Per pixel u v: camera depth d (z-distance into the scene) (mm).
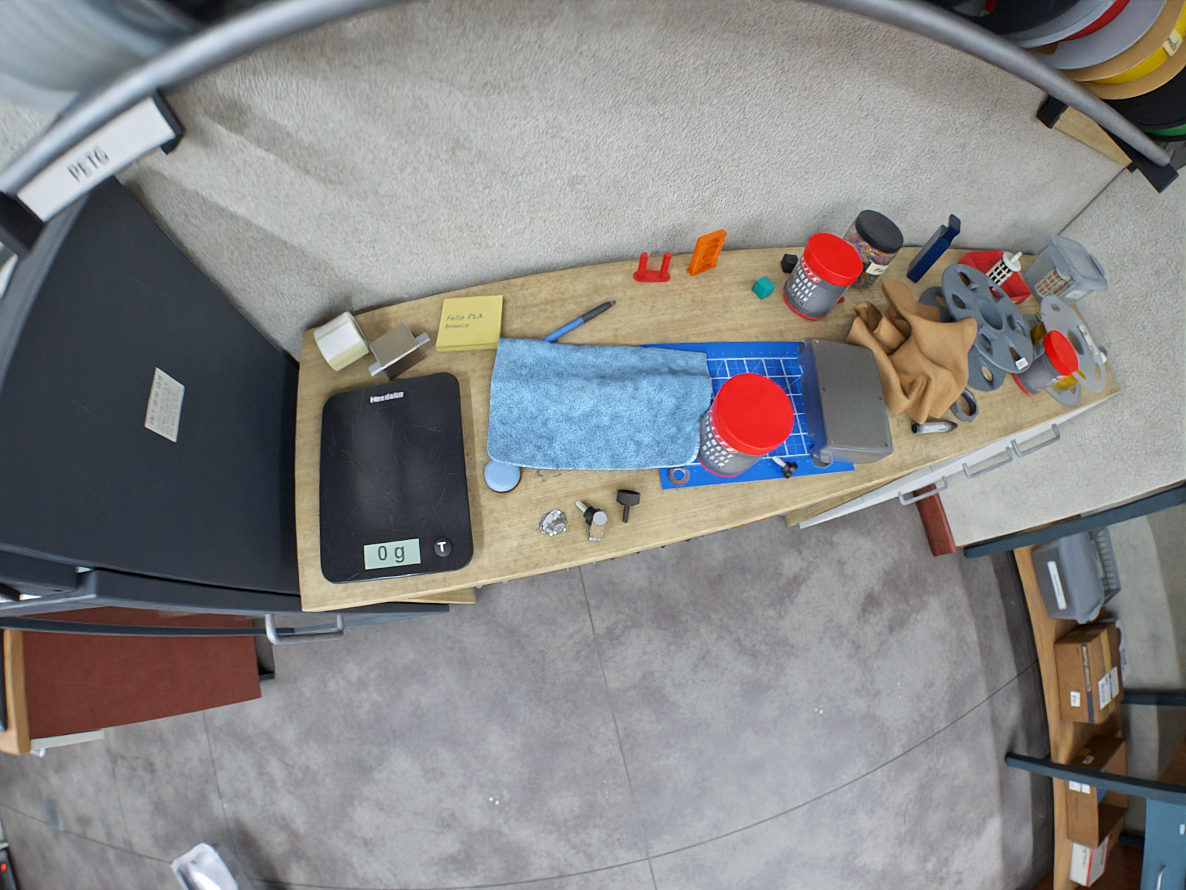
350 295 521
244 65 217
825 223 569
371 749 1046
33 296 159
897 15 135
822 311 508
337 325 454
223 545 361
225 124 256
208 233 350
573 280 541
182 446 324
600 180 451
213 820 900
